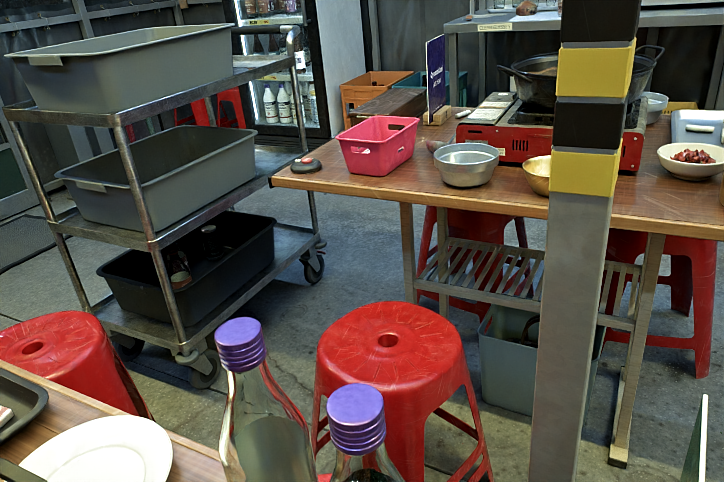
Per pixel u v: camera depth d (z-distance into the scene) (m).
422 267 1.839
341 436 0.271
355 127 1.206
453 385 1.044
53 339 1.214
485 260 1.679
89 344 1.180
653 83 2.873
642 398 1.498
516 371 1.418
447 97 2.923
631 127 1.017
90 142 3.259
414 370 1.016
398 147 1.161
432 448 1.411
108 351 1.225
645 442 1.368
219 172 1.624
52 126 3.103
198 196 1.569
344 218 2.729
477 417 1.160
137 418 0.550
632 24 0.465
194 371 1.625
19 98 3.220
